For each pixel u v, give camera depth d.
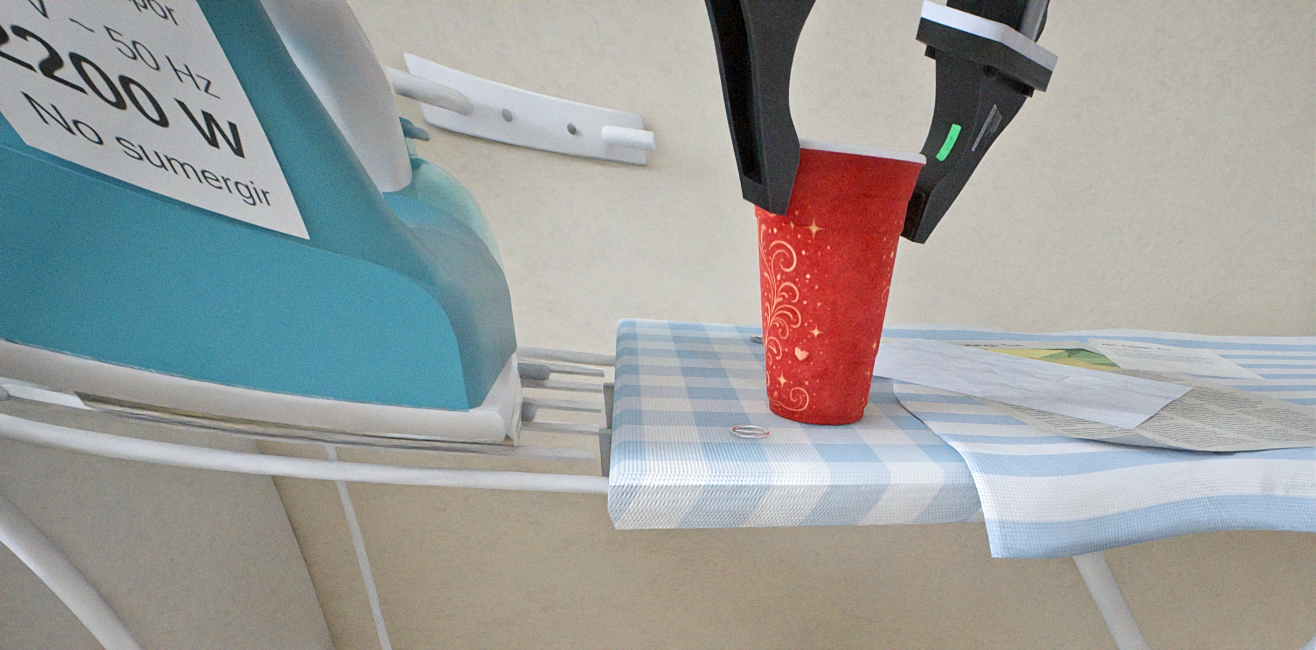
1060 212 0.659
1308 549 0.930
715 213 0.599
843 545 0.779
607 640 0.774
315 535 0.659
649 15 0.538
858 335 0.341
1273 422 0.429
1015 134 0.621
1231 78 0.644
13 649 0.417
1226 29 0.628
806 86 0.573
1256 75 0.649
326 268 0.245
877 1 0.561
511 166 0.558
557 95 0.546
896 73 0.582
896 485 0.308
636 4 0.535
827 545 0.775
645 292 0.617
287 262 0.243
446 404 0.270
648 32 0.541
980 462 0.315
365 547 0.673
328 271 0.246
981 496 0.304
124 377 0.254
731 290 0.630
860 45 0.569
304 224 0.240
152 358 0.251
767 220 0.321
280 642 0.608
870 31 0.567
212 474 0.549
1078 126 0.629
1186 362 0.586
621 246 0.596
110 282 0.243
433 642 0.733
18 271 0.241
